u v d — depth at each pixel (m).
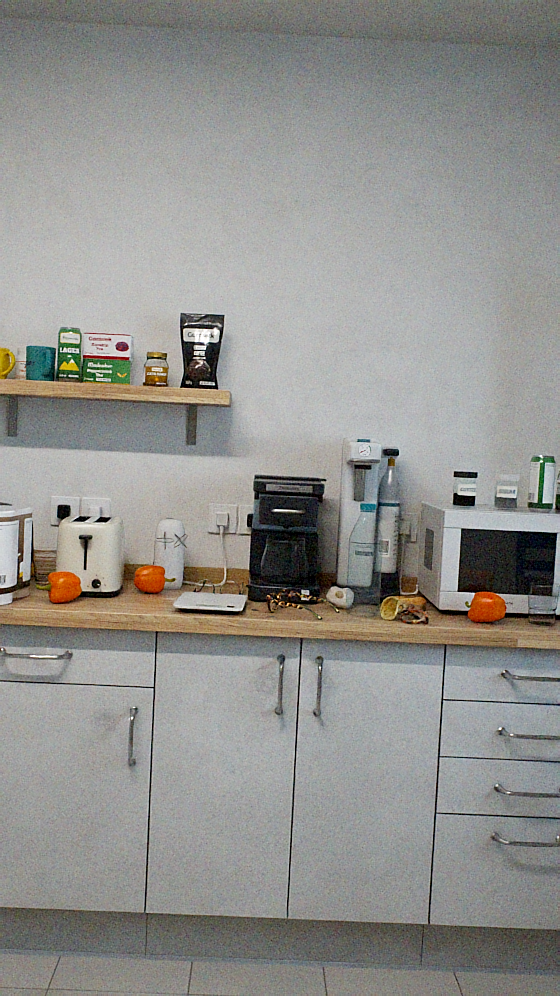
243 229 2.844
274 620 2.346
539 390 2.885
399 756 2.412
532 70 2.827
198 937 2.500
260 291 2.856
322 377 2.874
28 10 2.738
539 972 2.516
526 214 2.853
